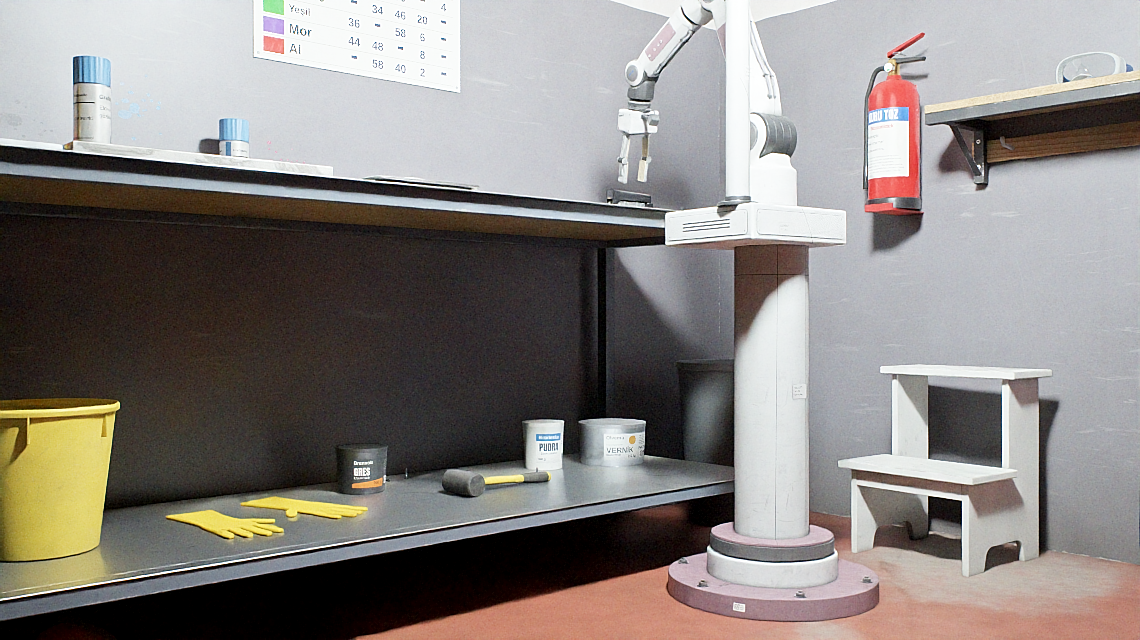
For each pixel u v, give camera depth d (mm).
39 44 2245
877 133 3069
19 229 2220
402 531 2062
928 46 3133
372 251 2791
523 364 3139
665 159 3550
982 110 2758
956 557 2788
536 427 2873
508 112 3097
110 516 2227
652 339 3510
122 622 2210
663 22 3541
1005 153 2941
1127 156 2720
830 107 3390
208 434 2494
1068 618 2226
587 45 3308
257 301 2575
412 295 2875
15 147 1571
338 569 2668
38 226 2245
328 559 1942
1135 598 2383
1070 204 2827
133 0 2375
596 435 2955
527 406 3149
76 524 1859
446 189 2093
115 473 2352
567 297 3255
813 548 2315
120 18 2356
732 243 2316
